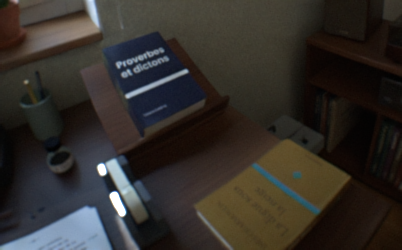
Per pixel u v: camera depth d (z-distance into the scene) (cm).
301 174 40.8
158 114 51.2
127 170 42.4
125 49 61.7
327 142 125.9
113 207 38.9
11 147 48.7
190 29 91.0
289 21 126.4
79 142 53.2
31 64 59.0
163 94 55.1
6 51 56.8
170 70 60.5
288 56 131.1
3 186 38.6
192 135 57.0
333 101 116.3
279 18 121.1
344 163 117.0
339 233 33.9
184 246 33.2
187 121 54.9
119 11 73.6
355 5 103.7
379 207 37.0
